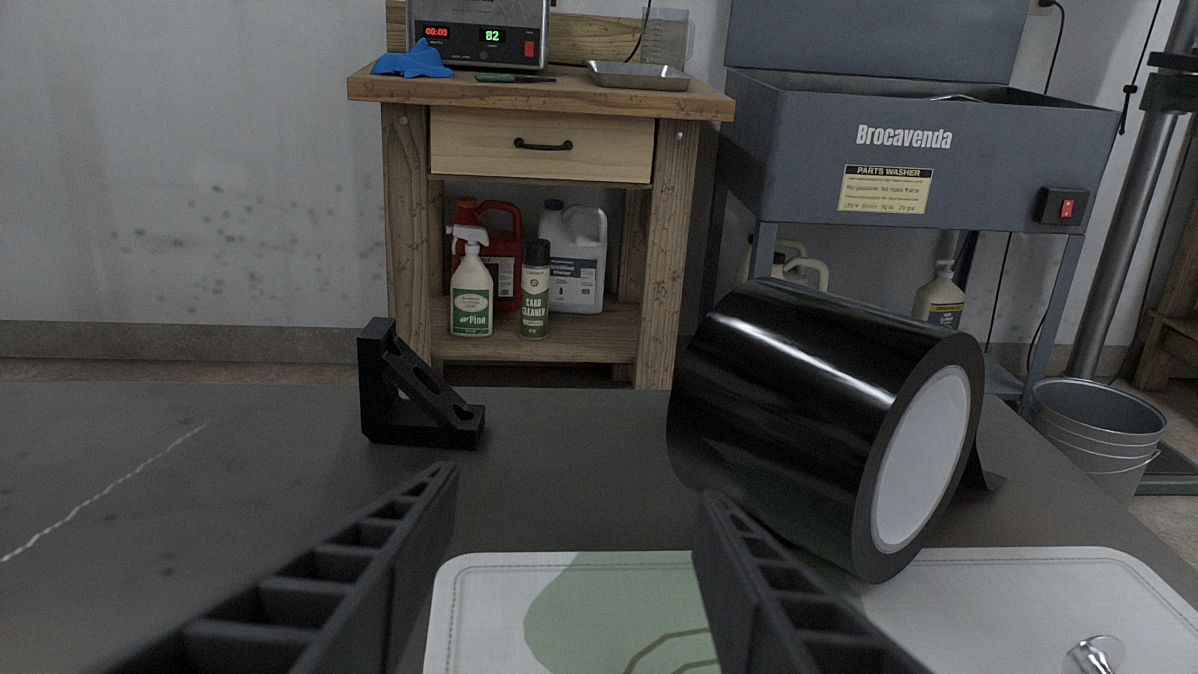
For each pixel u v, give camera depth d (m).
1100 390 1.971
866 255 2.446
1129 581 0.317
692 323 2.471
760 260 1.860
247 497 0.330
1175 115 2.048
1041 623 0.292
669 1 2.113
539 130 1.702
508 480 0.354
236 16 2.018
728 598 0.142
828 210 1.827
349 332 2.364
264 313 2.316
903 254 2.458
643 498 0.349
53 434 0.362
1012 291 2.546
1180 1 1.983
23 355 2.287
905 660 0.107
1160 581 0.319
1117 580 0.317
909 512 0.316
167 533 0.306
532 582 0.293
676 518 0.338
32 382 0.403
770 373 0.286
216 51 2.043
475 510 0.333
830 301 0.305
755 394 0.287
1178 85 1.976
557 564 0.303
